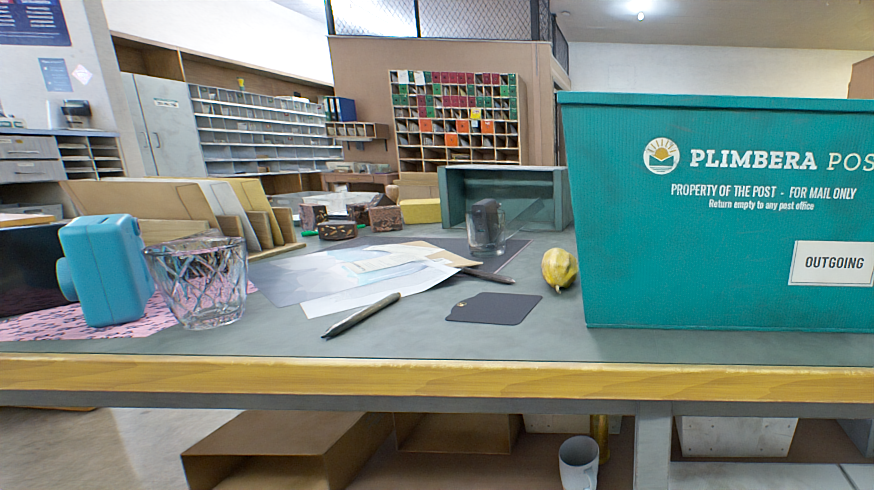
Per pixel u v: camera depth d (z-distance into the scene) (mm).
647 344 443
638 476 471
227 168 4503
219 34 4565
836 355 429
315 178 6007
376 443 964
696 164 418
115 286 444
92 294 433
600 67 6837
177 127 3922
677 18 5463
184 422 1370
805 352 434
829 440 1044
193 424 1361
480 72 4623
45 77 3018
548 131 4785
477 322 486
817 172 422
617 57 6802
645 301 469
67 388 392
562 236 1006
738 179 424
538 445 999
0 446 1242
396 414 954
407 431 1004
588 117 402
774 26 5690
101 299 438
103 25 3020
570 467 817
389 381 394
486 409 460
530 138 4802
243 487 850
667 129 406
